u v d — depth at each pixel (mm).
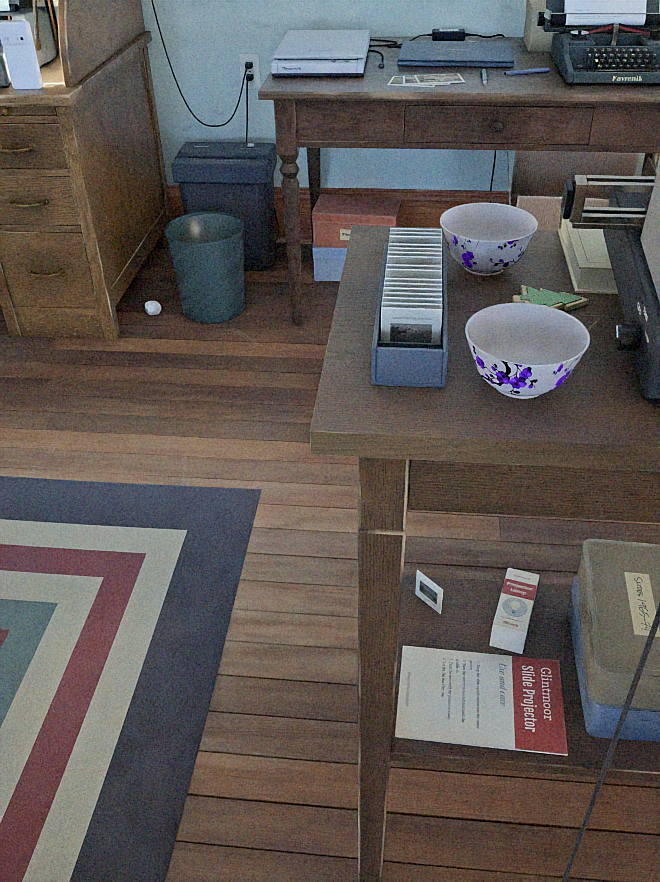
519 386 643
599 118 2164
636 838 1325
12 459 2147
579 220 708
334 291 2842
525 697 1055
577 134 2196
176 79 2864
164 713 1527
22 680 1591
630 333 656
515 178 2771
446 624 1156
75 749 1471
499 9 2623
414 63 2345
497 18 2640
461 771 1427
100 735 1493
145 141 2818
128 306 2792
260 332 2633
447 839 1333
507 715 1035
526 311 697
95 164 2394
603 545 1087
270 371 2451
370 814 1055
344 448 651
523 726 1022
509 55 2345
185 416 2280
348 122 2241
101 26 2355
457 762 1000
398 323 693
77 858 1316
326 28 2713
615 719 984
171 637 1668
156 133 2900
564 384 687
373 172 2994
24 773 1436
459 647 1124
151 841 1336
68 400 2355
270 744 1477
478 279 840
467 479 706
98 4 2325
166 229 2602
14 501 2007
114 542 1888
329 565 1823
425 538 1882
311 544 1876
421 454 647
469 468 699
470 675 1084
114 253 2581
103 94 2414
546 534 1883
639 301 668
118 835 1345
